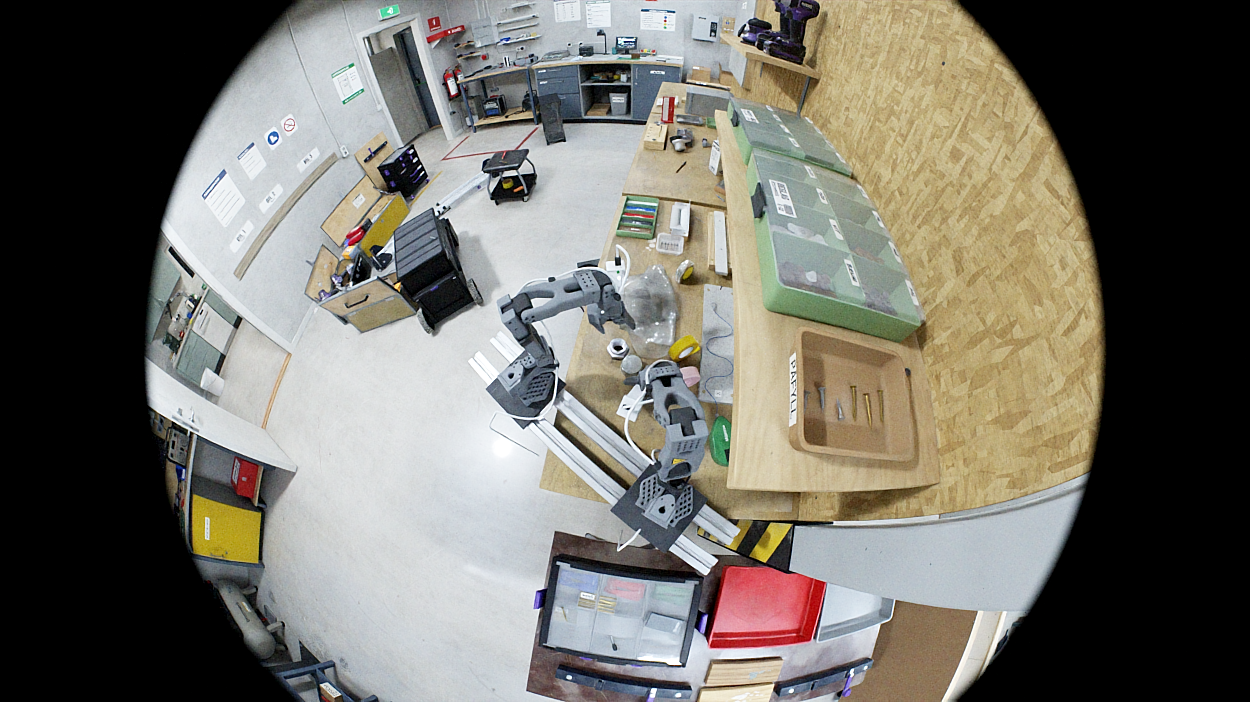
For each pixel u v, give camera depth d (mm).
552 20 2286
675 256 885
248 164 748
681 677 535
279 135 934
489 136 3285
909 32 146
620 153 2810
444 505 1312
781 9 442
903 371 247
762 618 613
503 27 2317
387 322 1838
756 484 239
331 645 679
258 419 1414
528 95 3091
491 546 1231
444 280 1585
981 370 181
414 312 1857
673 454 381
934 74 151
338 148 1683
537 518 1312
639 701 493
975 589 84
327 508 1197
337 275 1747
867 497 350
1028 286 108
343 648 705
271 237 1278
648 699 469
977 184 158
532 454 1462
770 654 546
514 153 2177
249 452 849
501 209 2389
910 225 312
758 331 311
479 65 2831
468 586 1115
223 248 777
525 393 624
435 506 1305
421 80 3006
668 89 1779
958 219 208
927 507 221
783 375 287
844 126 460
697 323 775
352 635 791
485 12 2053
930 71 155
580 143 2960
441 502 1319
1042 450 74
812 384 278
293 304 1701
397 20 1353
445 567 1151
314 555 1010
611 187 2484
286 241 1464
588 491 590
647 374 481
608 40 2555
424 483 1359
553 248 2122
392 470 1376
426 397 1596
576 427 655
